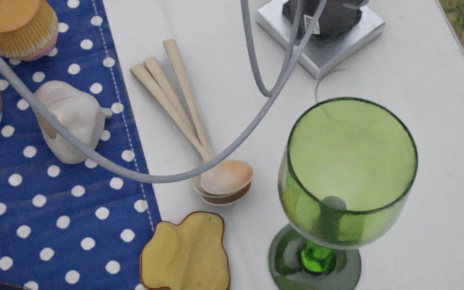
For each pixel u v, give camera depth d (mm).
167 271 640
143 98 729
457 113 735
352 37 751
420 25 781
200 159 701
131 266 651
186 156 702
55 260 651
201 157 702
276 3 767
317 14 621
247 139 713
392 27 779
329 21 720
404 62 760
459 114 735
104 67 742
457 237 677
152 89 718
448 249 671
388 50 766
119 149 702
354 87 744
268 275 653
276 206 683
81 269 648
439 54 766
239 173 675
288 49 634
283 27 753
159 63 748
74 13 770
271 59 755
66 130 393
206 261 645
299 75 748
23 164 691
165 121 718
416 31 778
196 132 714
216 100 731
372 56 762
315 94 739
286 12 753
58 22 764
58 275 645
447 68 759
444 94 744
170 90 723
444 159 712
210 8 781
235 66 750
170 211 677
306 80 746
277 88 573
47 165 691
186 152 704
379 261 663
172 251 647
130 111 721
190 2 783
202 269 643
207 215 664
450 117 733
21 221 666
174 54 730
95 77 736
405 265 663
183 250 650
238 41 763
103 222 669
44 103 665
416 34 776
